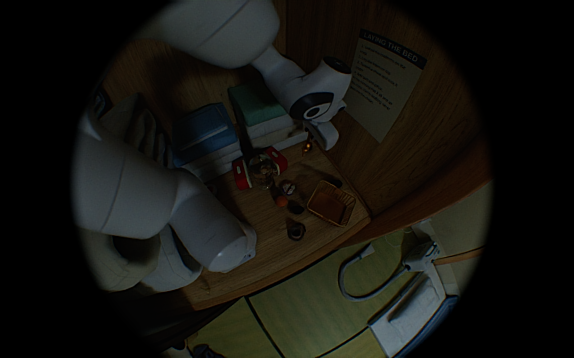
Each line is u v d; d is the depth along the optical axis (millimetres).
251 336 874
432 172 289
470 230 599
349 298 1000
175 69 452
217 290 469
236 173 616
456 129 186
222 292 467
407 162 360
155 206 135
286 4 394
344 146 610
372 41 260
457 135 189
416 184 352
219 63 128
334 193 666
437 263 967
